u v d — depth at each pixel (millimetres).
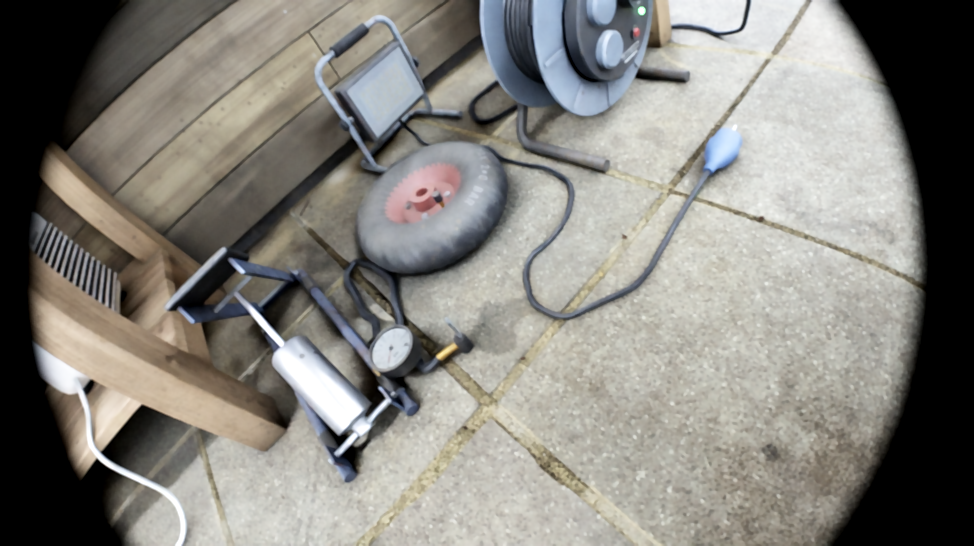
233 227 804
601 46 486
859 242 360
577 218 531
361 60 834
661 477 320
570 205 541
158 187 681
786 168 447
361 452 444
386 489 406
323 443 448
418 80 776
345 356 544
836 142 438
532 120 715
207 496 487
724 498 291
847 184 401
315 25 752
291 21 711
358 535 386
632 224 490
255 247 838
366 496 410
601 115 647
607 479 336
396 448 431
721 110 548
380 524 386
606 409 373
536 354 438
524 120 645
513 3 498
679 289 415
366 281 624
